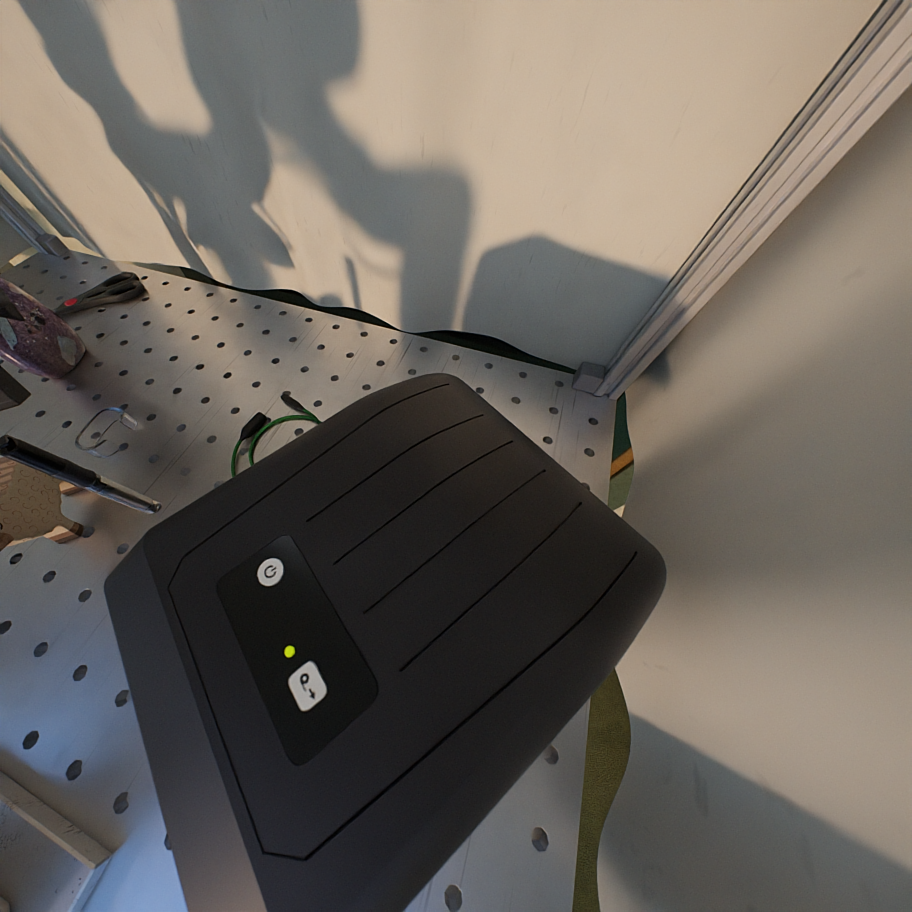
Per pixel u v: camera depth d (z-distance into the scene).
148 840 0.220
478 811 0.094
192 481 0.356
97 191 0.480
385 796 0.095
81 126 0.409
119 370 0.444
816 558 0.139
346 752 0.100
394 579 0.123
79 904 0.201
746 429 0.219
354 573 0.125
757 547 0.168
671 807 0.190
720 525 0.200
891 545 0.118
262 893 0.088
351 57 0.256
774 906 0.133
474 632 0.113
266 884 0.089
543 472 0.160
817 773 0.130
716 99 0.210
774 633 0.145
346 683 0.108
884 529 0.123
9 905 0.196
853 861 0.119
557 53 0.229
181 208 0.441
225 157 0.379
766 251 0.240
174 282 0.545
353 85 0.271
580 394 0.406
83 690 0.263
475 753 0.098
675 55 0.202
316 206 0.381
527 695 0.104
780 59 0.190
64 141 0.429
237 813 0.096
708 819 0.170
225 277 0.525
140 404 0.412
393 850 0.090
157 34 0.301
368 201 0.346
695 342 0.295
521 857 0.212
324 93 0.291
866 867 0.115
